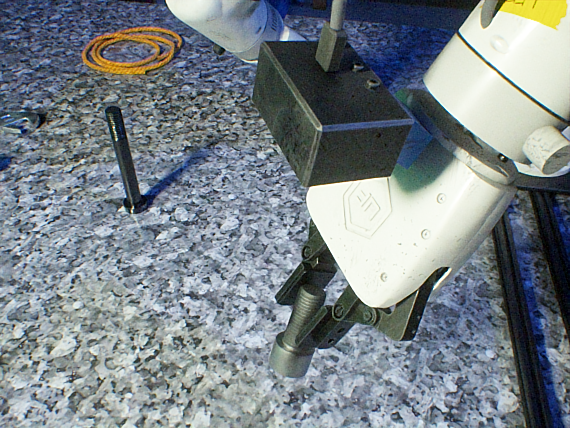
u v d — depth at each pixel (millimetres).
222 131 889
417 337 608
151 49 1090
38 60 1039
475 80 256
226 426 524
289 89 224
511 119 256
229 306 629
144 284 648
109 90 969
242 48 645
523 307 619
